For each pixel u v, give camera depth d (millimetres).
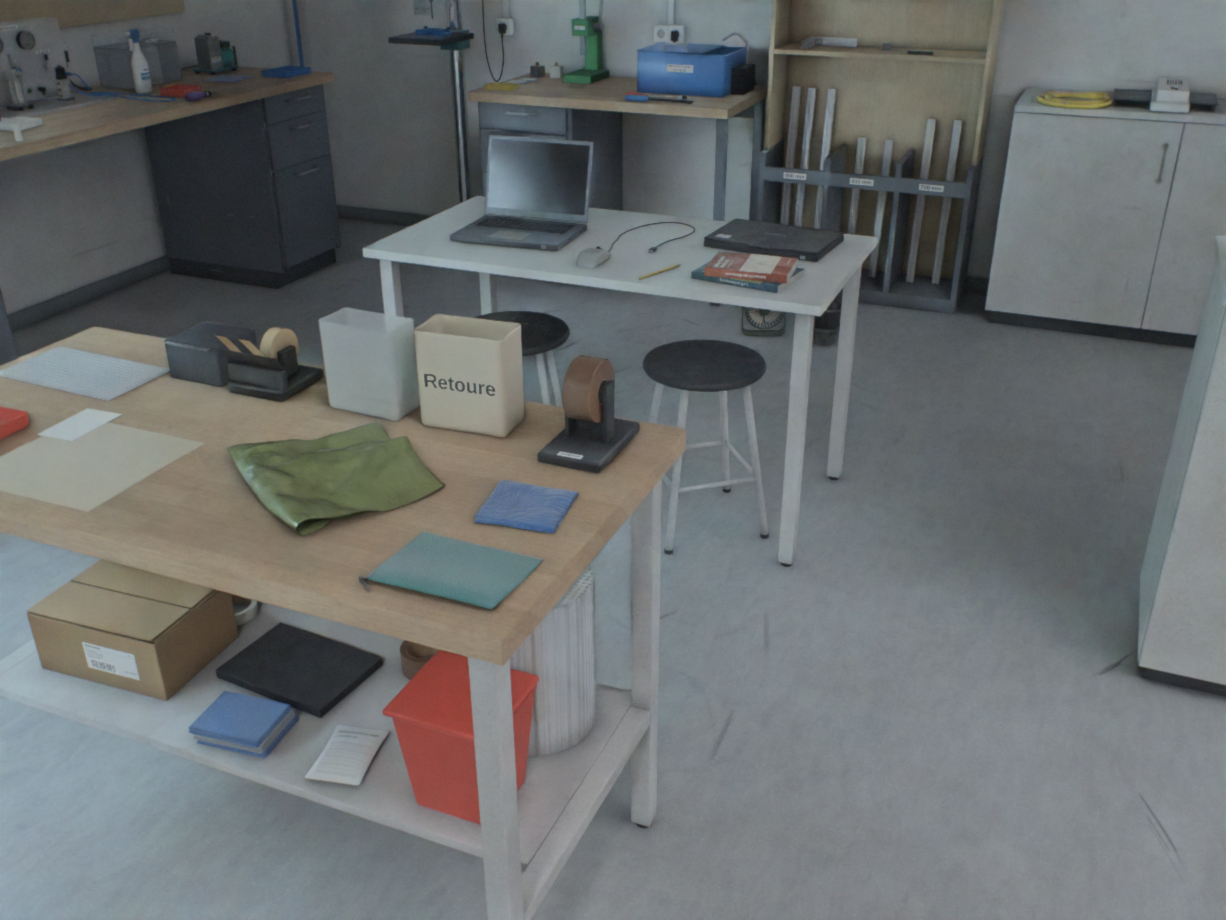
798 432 2925
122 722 2089
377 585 1485
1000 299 4718
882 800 2320
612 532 1667
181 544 1580
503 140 3361
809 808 2301
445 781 1830
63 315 4979
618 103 4785
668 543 3165
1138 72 4583
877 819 2273
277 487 1675
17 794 2349
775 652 2769
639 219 3446
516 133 5064
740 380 2996
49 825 2270
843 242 3213
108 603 2189
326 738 2047
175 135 5148
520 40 5563
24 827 2266
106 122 4152
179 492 1716
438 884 2131
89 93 4739
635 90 5045
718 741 2482
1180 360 4442
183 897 2107
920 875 2144
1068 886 2119
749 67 4914
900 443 3797
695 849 2205
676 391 4197
